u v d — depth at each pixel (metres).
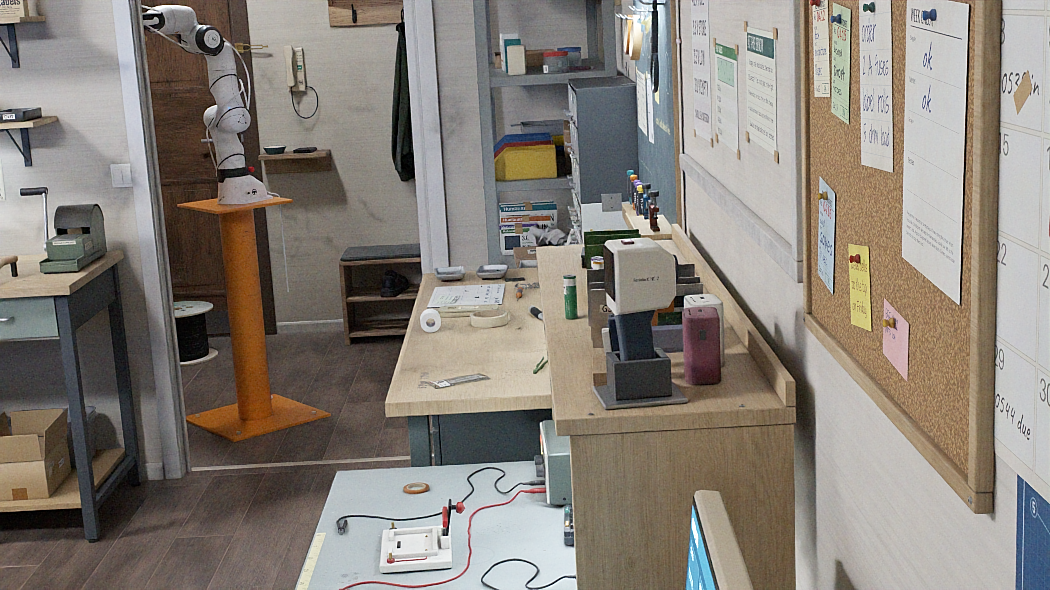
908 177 1.100
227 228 5.574
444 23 4.784
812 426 1.574
